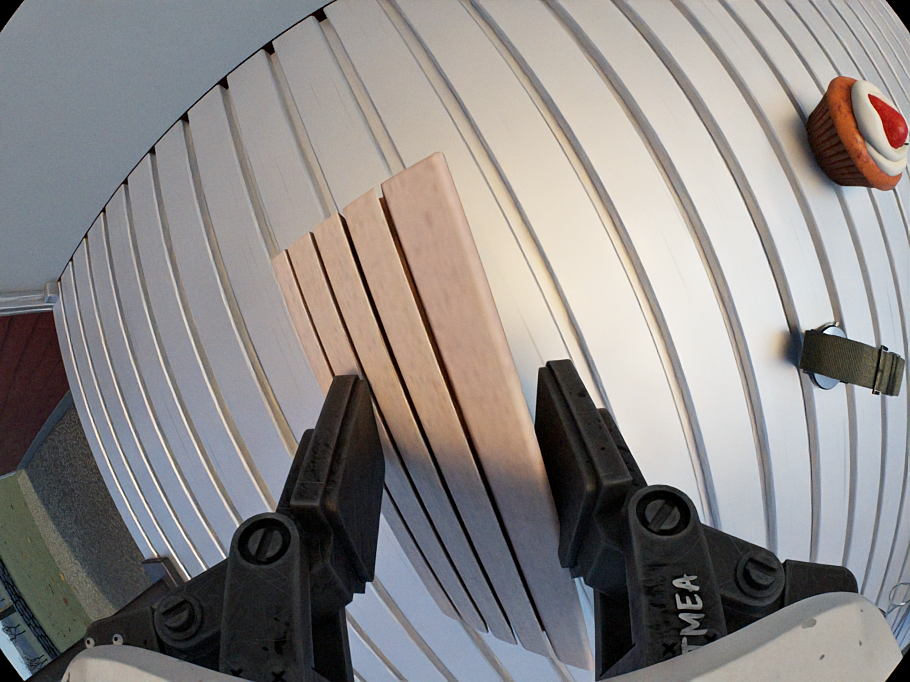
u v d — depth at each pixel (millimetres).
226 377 234
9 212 145
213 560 262
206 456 253
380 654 250
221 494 249
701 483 201
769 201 165
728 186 170
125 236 243
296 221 213
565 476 69
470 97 189
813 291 165
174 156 227
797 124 152
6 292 206
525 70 189
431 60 201
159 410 252
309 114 205
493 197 194
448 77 189
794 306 169
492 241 196
